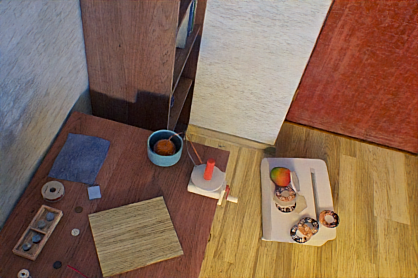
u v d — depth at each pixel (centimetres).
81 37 139.4
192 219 126.0
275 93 211.3
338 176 239.4
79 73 145.9
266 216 210.7
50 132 135.0
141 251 117.0
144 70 142.0
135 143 140.8
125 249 116.8
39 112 123.6
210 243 204.1
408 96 227.1
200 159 140.1
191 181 130.7
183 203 129.0
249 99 218.2
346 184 236.6
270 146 239.2
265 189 220.7
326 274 201.8
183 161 138.8
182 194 130.9
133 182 131.4
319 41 214.2
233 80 211.0
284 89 208.1
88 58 143.6
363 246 213.7
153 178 133.2
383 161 250.7
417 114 234.8
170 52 133.7
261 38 189.1
